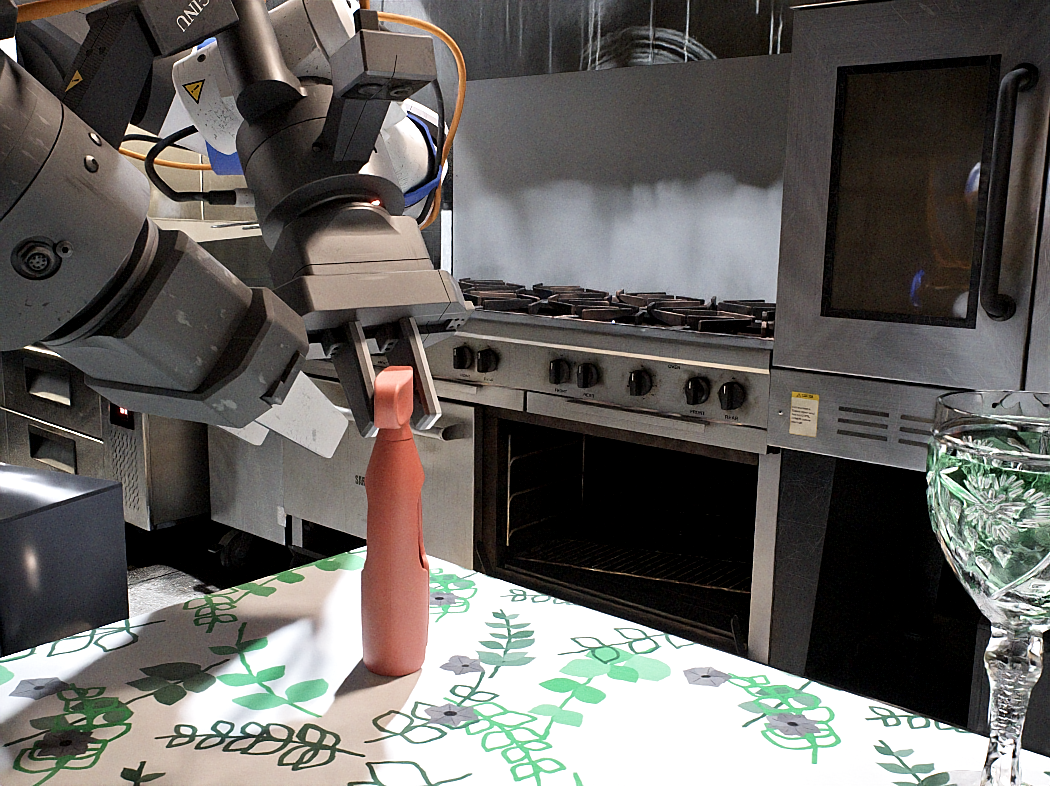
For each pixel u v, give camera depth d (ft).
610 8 10.002
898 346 5.419
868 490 7.655
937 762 1.546
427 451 8.242
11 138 1.107
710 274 9.023
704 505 9.167
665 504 9.668
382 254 1.935
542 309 8.937
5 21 1.161
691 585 7.136
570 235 9.944
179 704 1.683
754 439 6.363
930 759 1.555
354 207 1.926
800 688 1.780
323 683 1.767
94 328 1.268
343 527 9.051
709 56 9.394
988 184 5.031
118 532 7.029
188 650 1.887
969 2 4.984
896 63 5.237
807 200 5.637
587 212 9.781
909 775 1.509
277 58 1.928
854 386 5.615
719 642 6.862
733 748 1.576
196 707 1.674
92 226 1.184
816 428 5.787
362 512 8.858
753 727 1.642
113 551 7.003
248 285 10.735
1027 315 5.000
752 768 1.520
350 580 2.255
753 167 8.634
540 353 7.384
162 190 1.944
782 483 6.169
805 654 6.217
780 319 5.829
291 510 9.508
